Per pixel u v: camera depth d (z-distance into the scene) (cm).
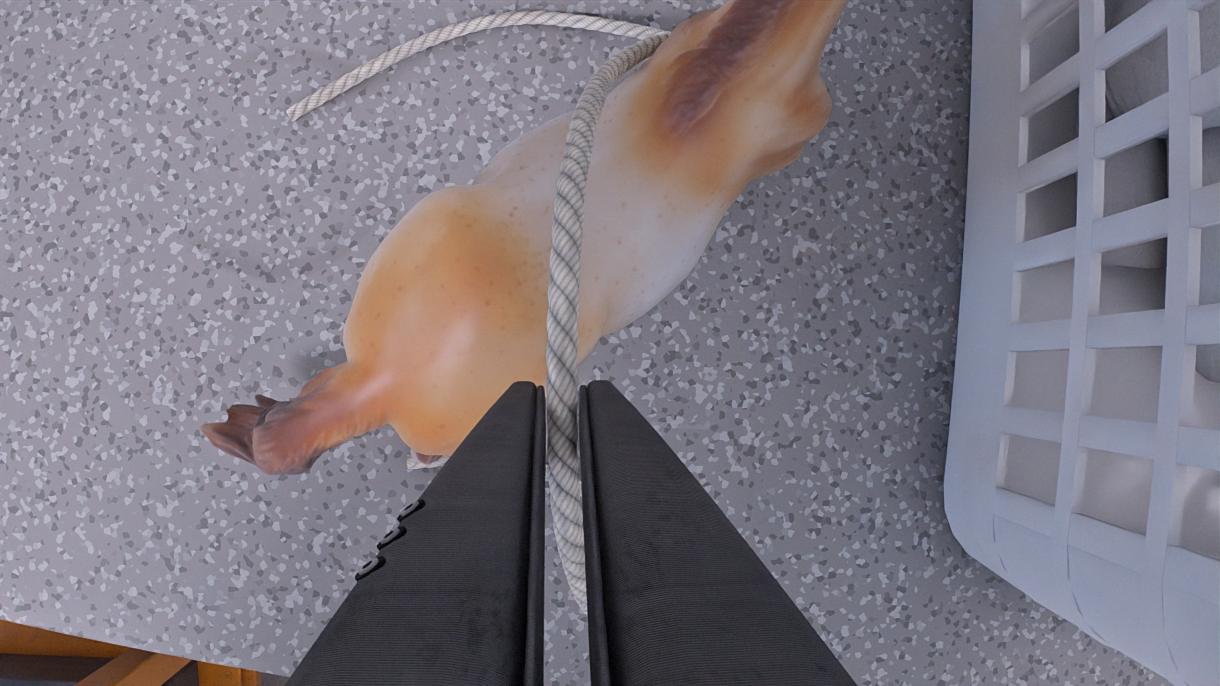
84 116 32.0
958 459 32.9
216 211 32.3
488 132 33.4
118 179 32.0
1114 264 33.2
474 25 33.0
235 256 32.3
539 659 9.4
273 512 32.2
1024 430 27.7
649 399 33.5
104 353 31.8
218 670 97.5
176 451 32.0
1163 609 19.5
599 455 13.2
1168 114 21.0
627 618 9.6
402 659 8.6
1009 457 34.4
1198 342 19.3
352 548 32.4
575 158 16.2
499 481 12.2
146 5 32.3
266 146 32.5
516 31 33.6
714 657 8.7
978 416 31.5
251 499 32.2
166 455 31.9
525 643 9.6
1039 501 26.3
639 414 14.4
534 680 8.6
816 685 8.3
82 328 31.8
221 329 32.3
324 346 32.5
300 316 32.5
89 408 31.7
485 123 33.4
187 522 31.9
